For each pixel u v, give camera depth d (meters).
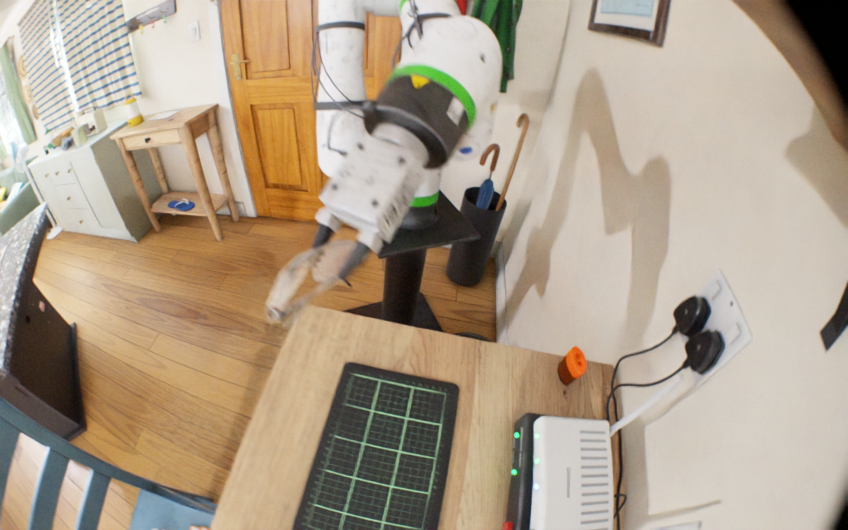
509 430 0.421
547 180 1.050
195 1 0.870
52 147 1.446
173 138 1.268
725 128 0.203
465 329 1.450
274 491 0.358
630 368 0.447
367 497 0.359
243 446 0.393
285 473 0.375
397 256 0.931
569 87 0.813
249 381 1.242
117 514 0.784
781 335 0.133
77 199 1.544
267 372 1.274
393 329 0.531
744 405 0.174
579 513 0.267
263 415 0.426
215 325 1.410
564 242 0.852
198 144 1.581
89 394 1.096
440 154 0.287
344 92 0.581
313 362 0.486
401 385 0.463
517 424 0.405
